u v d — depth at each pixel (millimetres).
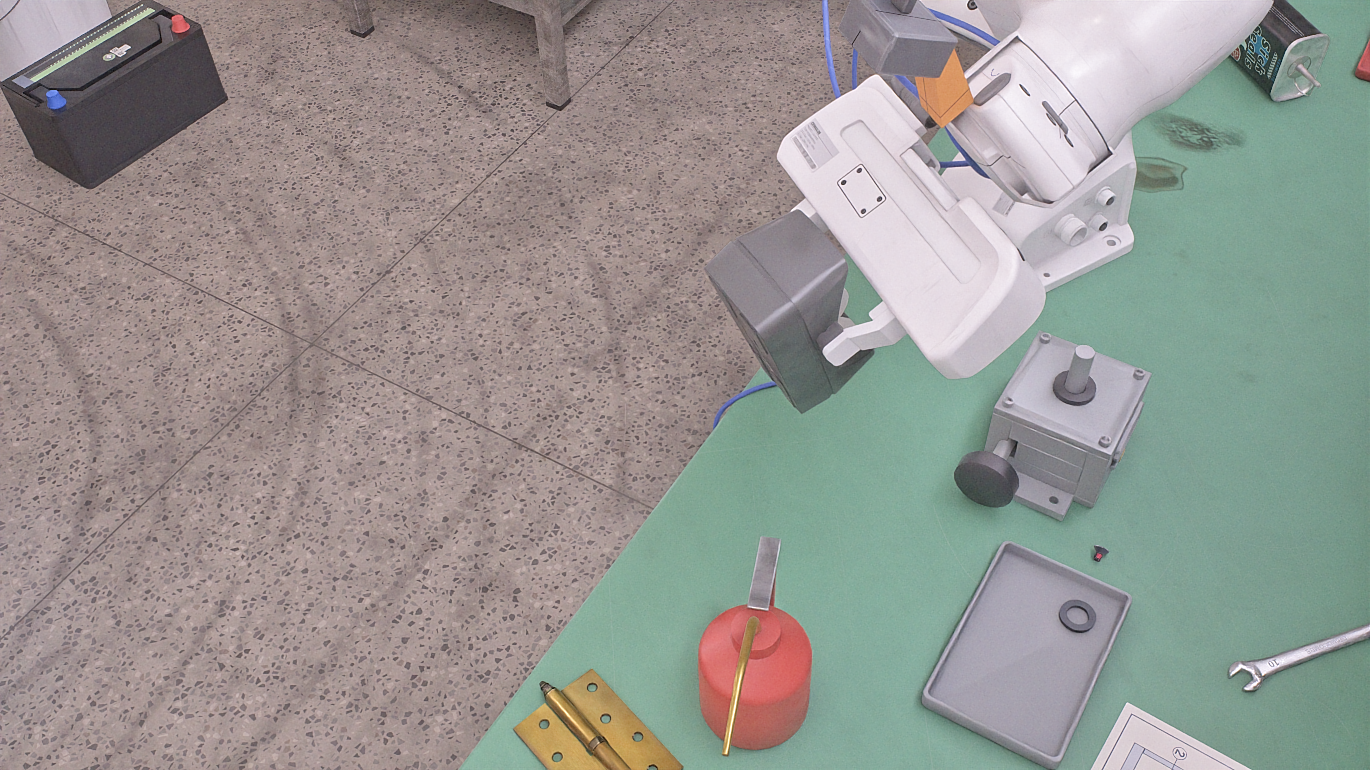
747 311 729
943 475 1052
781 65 2776
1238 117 1335
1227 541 1005
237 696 1850
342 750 1794
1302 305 1164
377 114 2700
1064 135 691
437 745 1795
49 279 2407
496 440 2138
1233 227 1231
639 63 2792
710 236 2439
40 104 2464
